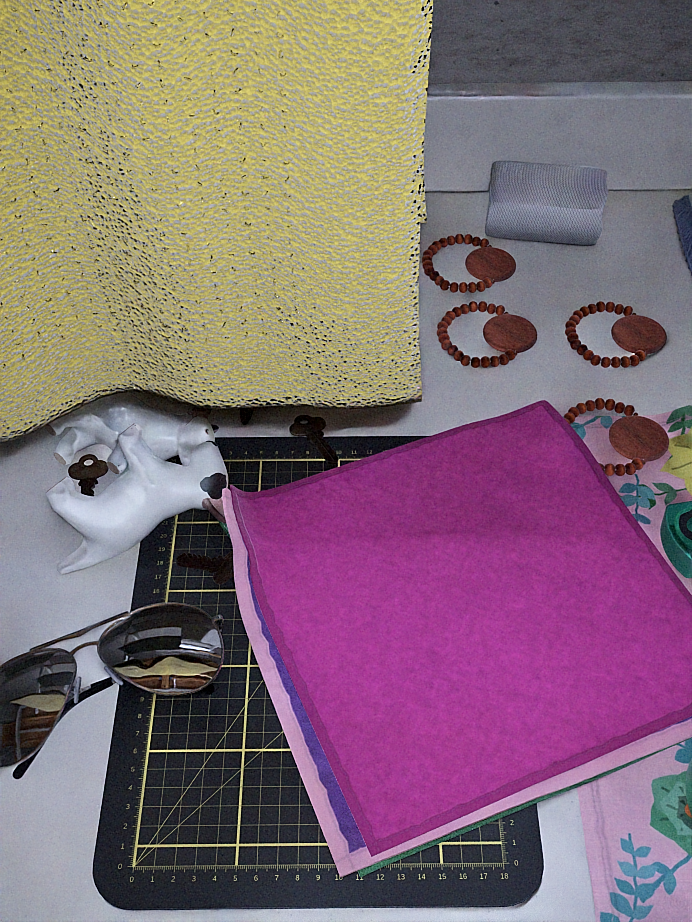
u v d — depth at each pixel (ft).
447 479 2.214
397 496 2.185
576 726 1.862
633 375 2.444
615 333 2.510
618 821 1.770
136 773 1.820
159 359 1.511
